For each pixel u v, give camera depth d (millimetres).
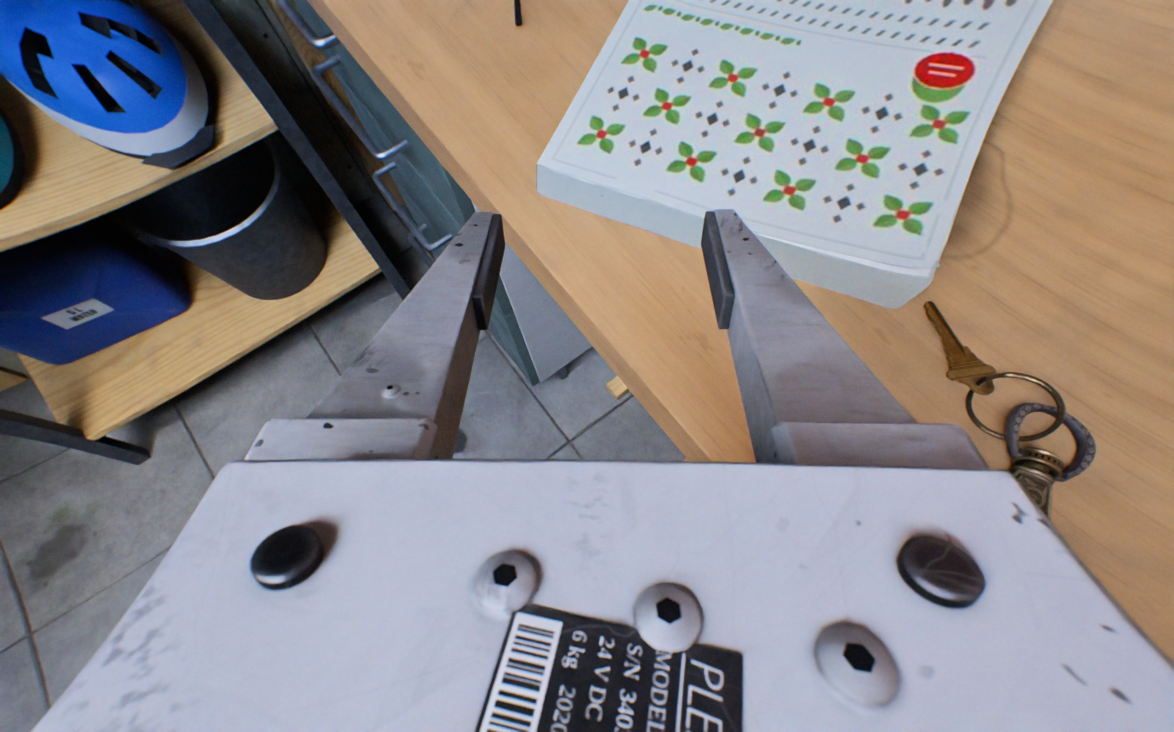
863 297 337
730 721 50
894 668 52
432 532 63
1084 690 53
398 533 63
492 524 64
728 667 53
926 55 361
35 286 1080
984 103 345
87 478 1298
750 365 106
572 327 1120
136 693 54
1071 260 338
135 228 1045
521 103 414
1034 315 329
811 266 332
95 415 1190
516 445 1244
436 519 64
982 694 52
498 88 421
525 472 68
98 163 903
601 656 54
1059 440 305
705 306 347
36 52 821
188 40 980
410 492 67
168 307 1223
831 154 343
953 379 310
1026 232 346
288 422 91
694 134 356
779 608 57
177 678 55
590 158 357
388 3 458
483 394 1292
